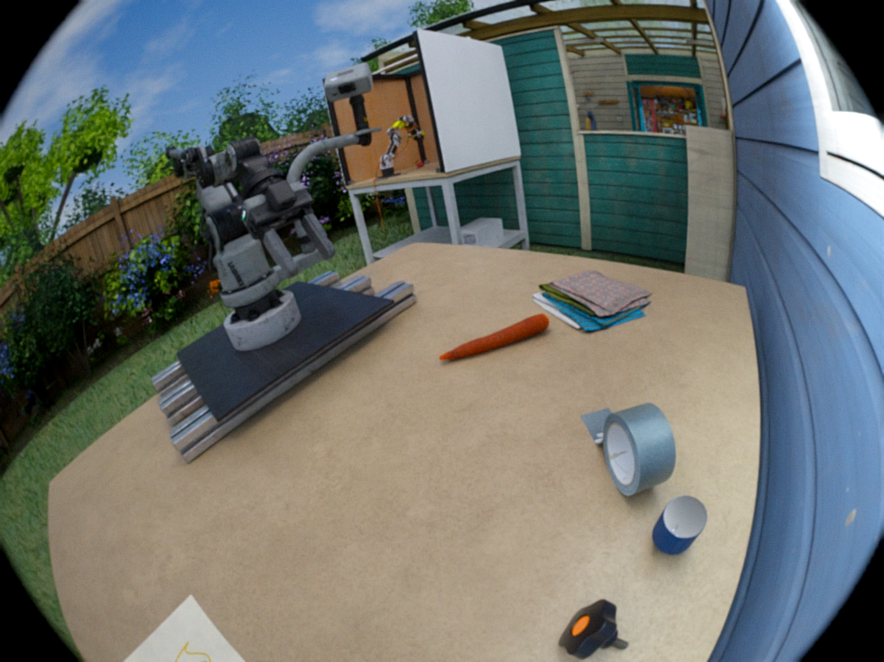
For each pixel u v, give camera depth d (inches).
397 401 17.84
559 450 13.26
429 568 9.91
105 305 100.45
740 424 11.25
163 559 9.84
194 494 13.45
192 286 164.60
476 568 9.65
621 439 11.72
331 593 9.27
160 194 135.84
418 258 36.85
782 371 12.34
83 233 103.37
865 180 2.84
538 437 14.11
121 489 13.45
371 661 7.01
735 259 35.77
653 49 125.35
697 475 10.19
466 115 79.93
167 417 18.30
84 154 119.74
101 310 121.77
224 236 19.01
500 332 20.01
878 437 2.27
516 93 98.97
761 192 20.04
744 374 13.55
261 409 18.97
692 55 122.45
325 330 22.04
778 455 9.85
